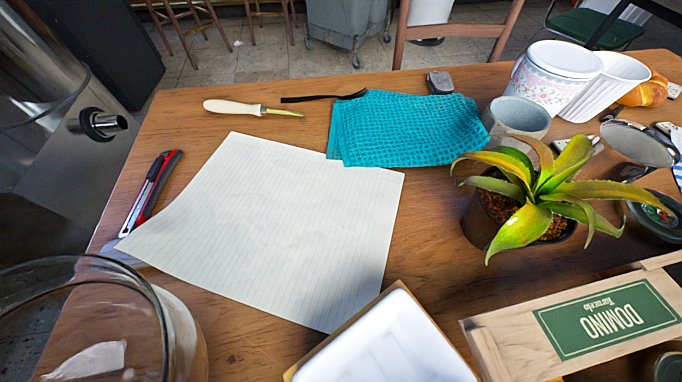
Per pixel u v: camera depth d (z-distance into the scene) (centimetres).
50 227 75.3
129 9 146.4
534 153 36.3
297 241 28.2
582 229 29.4
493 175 25.1
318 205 30.9
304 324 23.4
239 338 22.8
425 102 39.3
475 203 24.1
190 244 27.5
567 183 20.7
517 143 30.1
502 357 18.4
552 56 30.4
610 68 37.5
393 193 31.9
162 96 43.3
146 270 26.3
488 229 23.4
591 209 17.9
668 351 21.6
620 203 30.6
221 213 30.1
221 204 30.9
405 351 20.4
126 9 144.2
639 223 28.5
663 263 22.1
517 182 23.1
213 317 23.8
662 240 27.7
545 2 257.7
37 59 71.9
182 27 219.0
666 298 20.8
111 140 91.9
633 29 124.6
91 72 90.5
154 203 30.5
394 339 20.8
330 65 185.6
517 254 27.6
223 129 38.7
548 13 130.9
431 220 29.9
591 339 19.1
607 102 36.0
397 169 34.4
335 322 23.4
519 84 32.7
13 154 67.2
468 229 27.2
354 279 25.8
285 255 27.2
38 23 73.4
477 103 42.9
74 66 82.7
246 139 37.3
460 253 27.6
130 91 145.7
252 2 207.4
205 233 28.6
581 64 29.4
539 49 31.3
